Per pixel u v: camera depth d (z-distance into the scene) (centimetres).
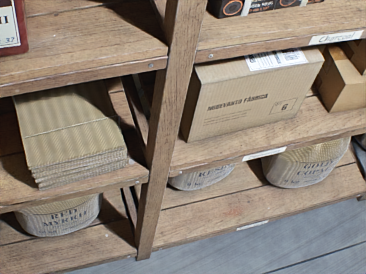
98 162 108.3
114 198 164.7
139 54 80.2
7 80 75.6
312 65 108.6
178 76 87.4
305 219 179.9
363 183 178.6
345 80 119.3
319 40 90.9
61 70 77.6
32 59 76.5
